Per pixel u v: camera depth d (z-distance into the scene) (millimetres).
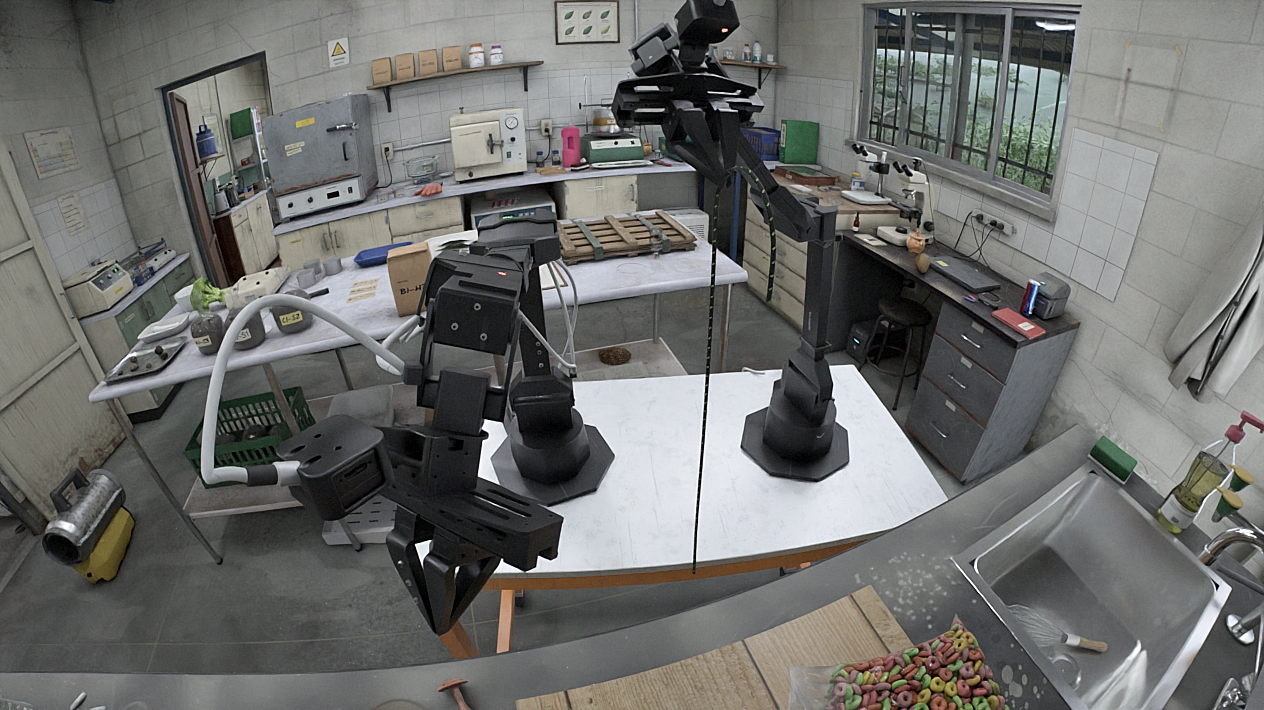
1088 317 1529
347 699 428
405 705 436
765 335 2961
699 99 427
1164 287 1146
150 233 2471
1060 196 1540
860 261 2504
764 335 2962
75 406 1662
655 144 3494
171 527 1556
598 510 769
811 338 764
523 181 2720
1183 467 1112
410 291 1234
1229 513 348
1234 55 679
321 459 189
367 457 203
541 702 458
